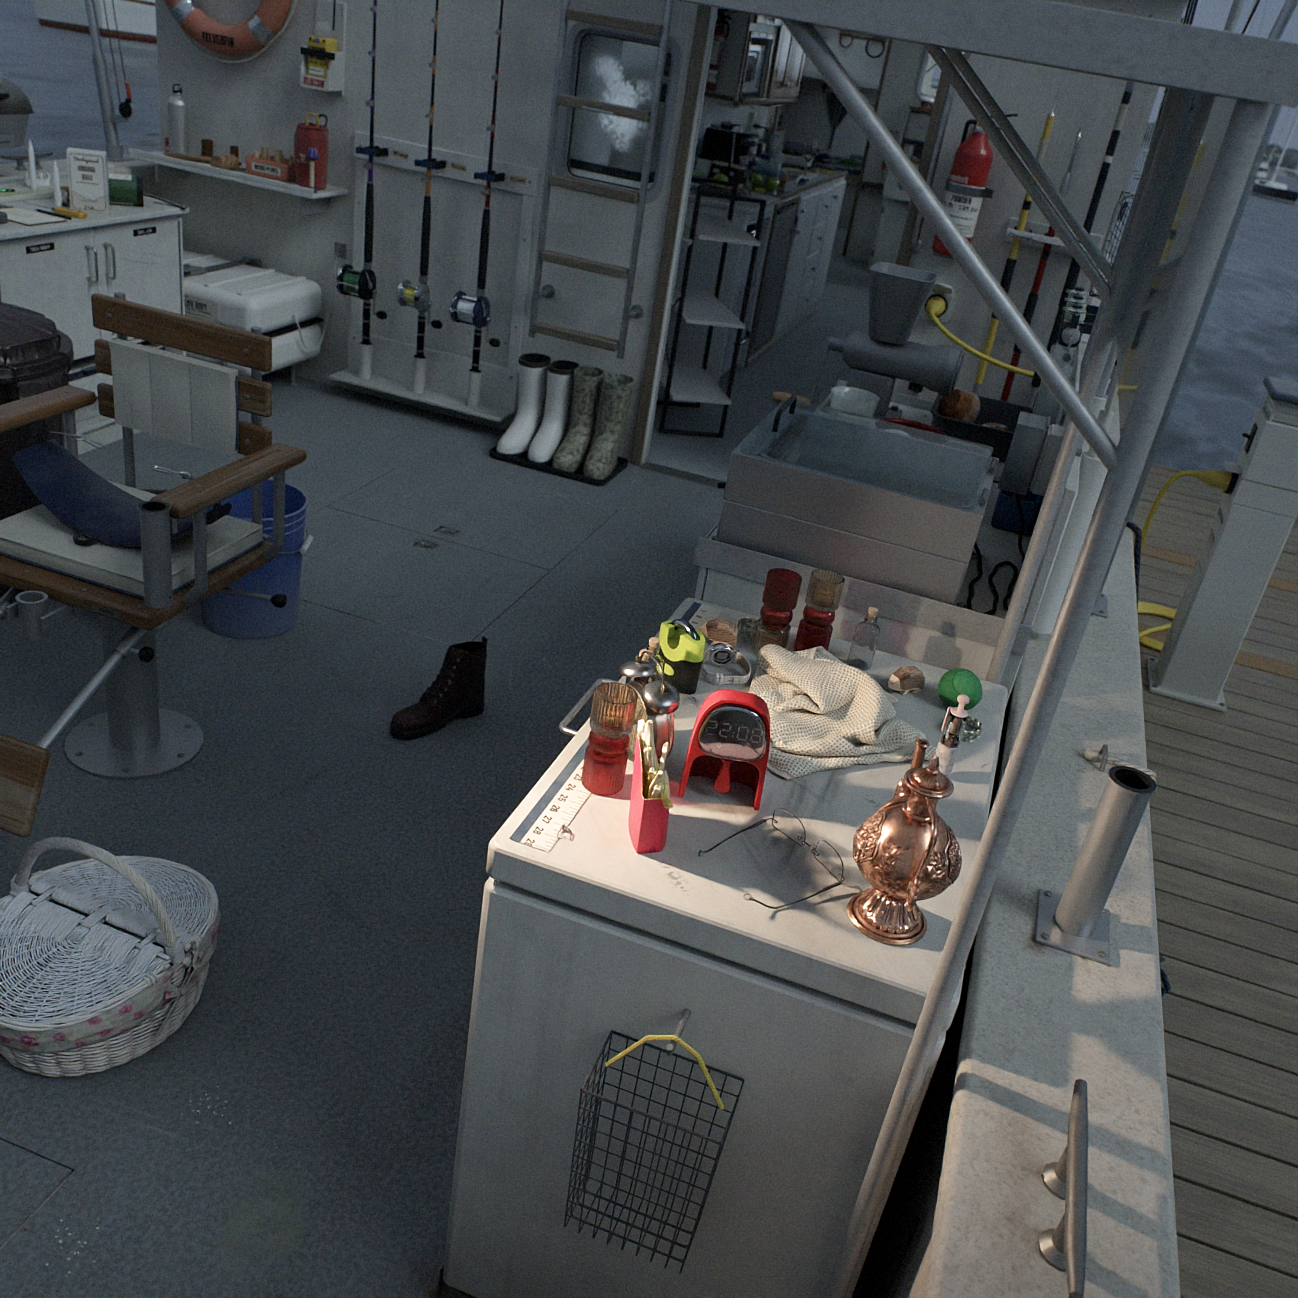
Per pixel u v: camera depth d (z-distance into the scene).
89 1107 1.976
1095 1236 1.122
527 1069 1.527
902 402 3.133
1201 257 0.884
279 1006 2.223
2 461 3.163
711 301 5.596
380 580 3.791
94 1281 1.728
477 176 4.654
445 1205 1.920
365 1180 1.937
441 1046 2.200
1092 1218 1.139
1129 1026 1.379
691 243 4.753
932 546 1.973
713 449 5.425
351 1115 2.040
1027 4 0.847
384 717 3.116
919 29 0.873
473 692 3.143
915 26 0.873
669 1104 1.475
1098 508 0.986
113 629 2.654
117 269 4.185
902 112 10.056
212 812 2.678
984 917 1.520
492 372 5.107
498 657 3.480
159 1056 2.085
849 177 12.020
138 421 2.681
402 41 4.670
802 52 7.182
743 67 6.172
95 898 2.117
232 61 4.841
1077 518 2.142
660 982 1.399
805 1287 1.535
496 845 1.395
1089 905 1.475
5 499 3.214
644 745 1.409
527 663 3.475
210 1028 2.155
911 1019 1.309
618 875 1.380
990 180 4.238
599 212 4.707
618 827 1.459
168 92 5.056
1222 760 3.929
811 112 12.636
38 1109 1.958
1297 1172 2.449
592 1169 1.567
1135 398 0.944
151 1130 1.956
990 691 1.924
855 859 1.336
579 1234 1.629
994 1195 1.145
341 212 5.039
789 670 1.763
